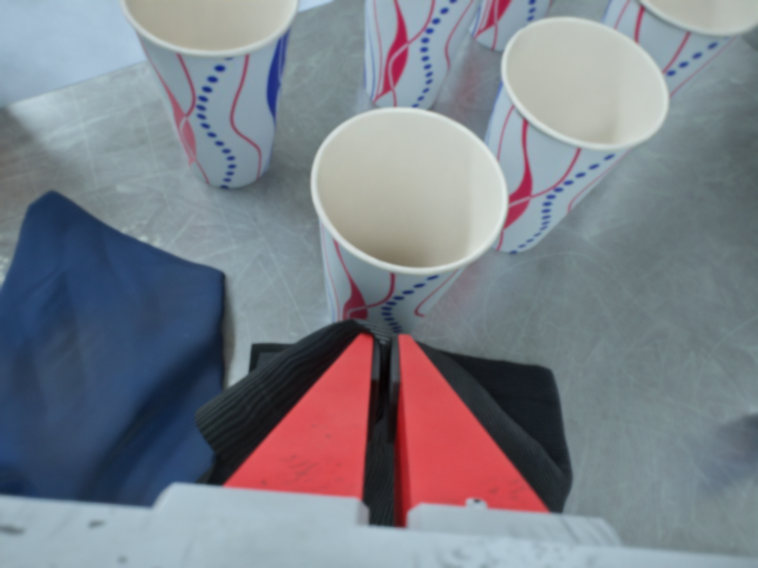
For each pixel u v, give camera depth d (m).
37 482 0.303
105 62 0.460
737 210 0.478
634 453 0.383
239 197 0.425
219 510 0.077
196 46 0.392
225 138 0.372
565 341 0.410
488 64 0.511
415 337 0.397
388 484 0.196
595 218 0.457
